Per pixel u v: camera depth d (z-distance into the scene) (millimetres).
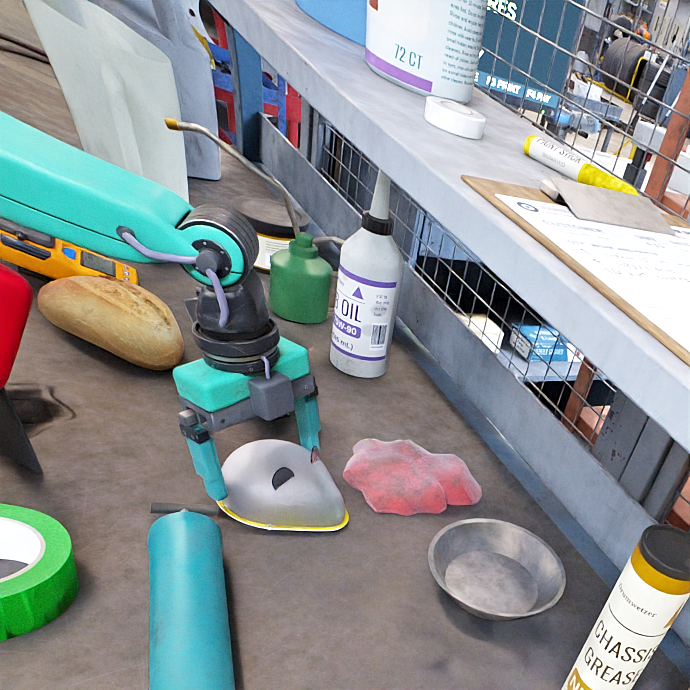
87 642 529
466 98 684
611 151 9000
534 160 603
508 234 418
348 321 897
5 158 473
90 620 543
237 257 530
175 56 1172
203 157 1267
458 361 1018
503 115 726
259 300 576
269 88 3496
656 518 969
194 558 554
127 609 561
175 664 481
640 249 474
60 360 767
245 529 670
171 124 862
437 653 634
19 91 1250
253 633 585
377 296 878
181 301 945
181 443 731
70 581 539
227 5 681
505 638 676
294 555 666
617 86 14785
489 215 431
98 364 783
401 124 535
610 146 9293
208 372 584
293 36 629
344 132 558
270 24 624
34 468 634
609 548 832
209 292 546
